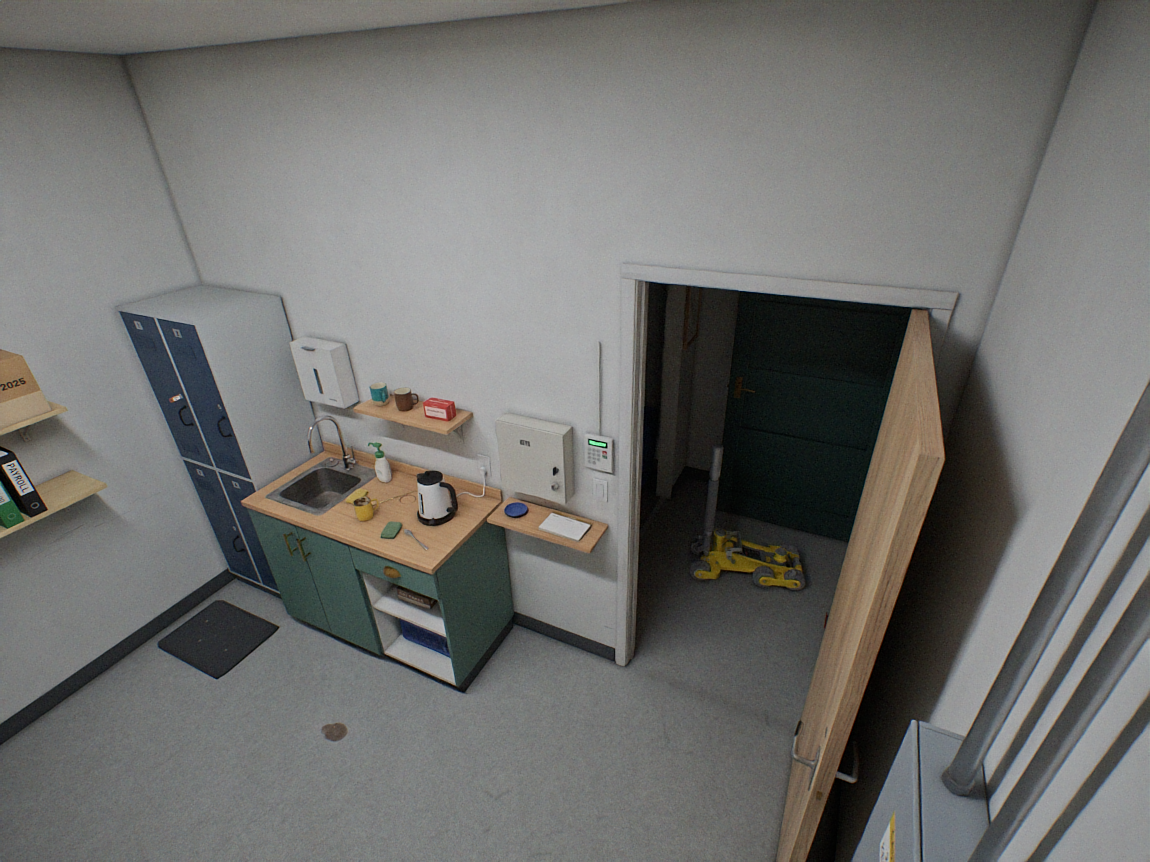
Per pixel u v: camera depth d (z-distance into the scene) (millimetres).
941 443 1028
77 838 2382
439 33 1953
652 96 1756
